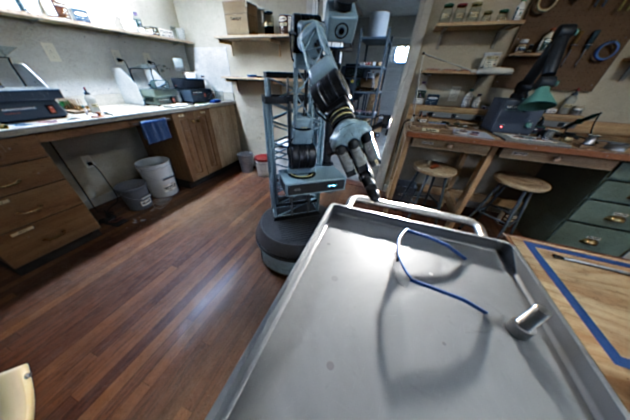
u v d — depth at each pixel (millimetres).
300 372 276
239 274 1374
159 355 969
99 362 939
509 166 1898
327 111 495
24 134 1133
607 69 1394
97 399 834
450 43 1618
